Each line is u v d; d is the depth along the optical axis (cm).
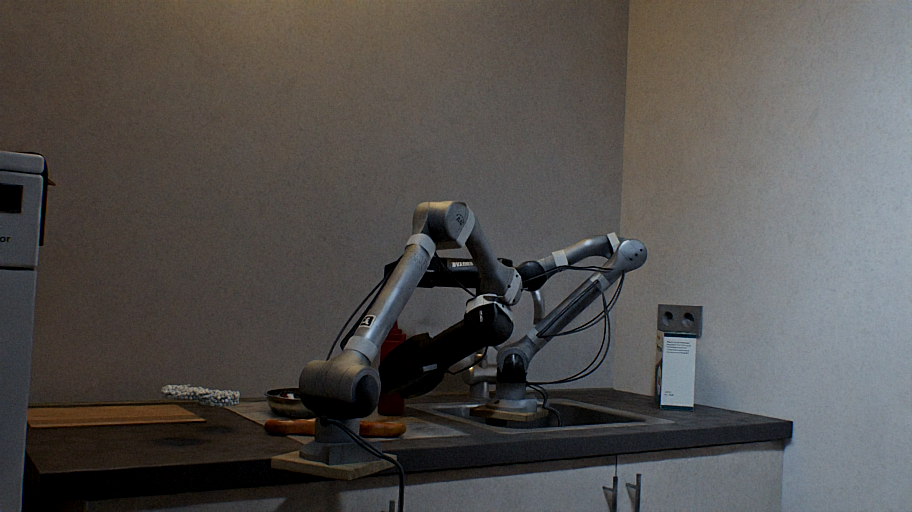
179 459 124.1
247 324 189.8
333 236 201.5
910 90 181.0
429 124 216.4
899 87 183.1
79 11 170.7
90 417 153.5
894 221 182.2
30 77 165.7
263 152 192.1
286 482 132.9
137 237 176.8
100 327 172.7
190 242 182.9
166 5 180.3
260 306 191.5
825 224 196.1
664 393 210.7
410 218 213.2
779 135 208.1
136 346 176.6
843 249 191.9
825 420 192.8
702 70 230.0
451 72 220.1
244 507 128.3
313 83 198.9
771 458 198.7
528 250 233.8
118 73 174.9
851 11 193.8
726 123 222.0
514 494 156.5
